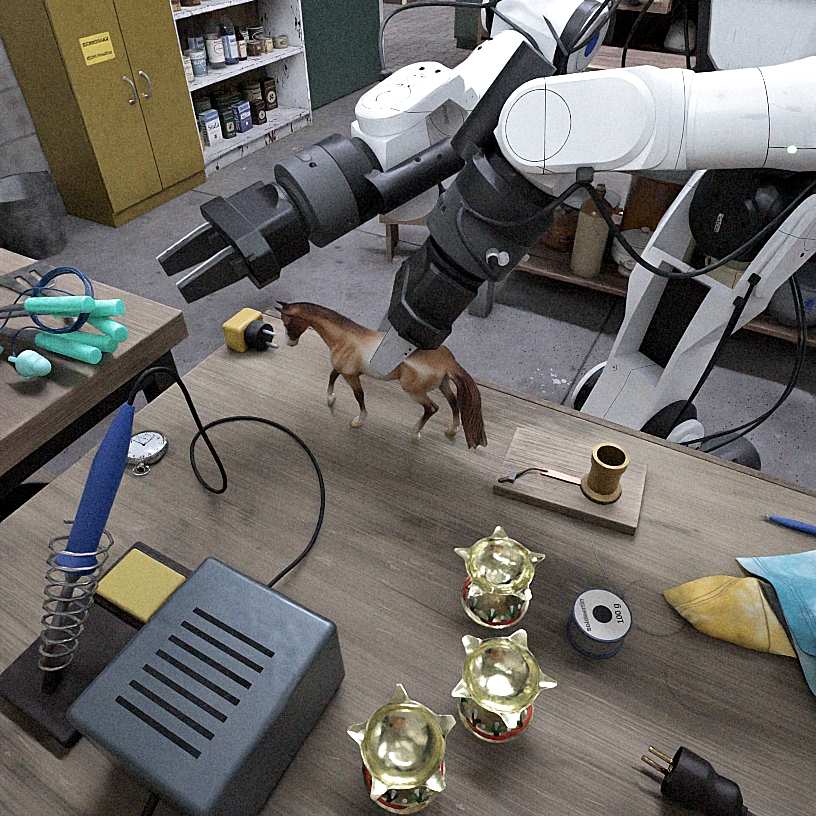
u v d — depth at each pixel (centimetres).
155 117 281.8
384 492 62.0
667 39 338.3
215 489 60.8
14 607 52.6
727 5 61.8
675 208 82.0
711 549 56.5
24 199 243.3
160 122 285.1
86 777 42.5
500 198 47.2
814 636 47.9
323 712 46.0
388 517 59.7
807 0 55.0
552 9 64.4
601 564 55.5
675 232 85.2
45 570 55.4
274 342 81.2
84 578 54.8
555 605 52.5
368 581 54.5
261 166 340.2
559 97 41.7
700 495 61.3
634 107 39.6
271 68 379.2
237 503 61.1
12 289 82.2
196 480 63.4
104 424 186.1
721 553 56.2
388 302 234.9
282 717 38.4
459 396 60.4
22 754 43.6
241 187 318.7
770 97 37.9
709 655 48.9
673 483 62.5
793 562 54.9
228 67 327.0
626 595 53.1
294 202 56.4
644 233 199.6
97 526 43.9
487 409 71.1
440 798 41.6
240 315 79.2
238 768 35.2
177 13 279.7
